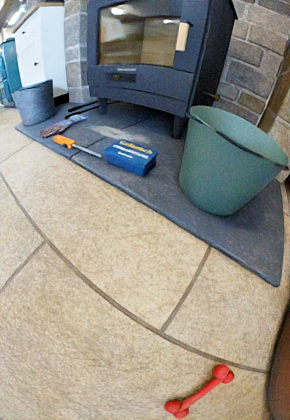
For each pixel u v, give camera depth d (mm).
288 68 204
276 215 374
